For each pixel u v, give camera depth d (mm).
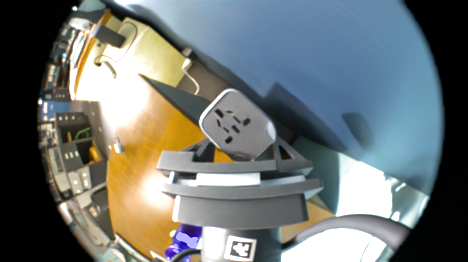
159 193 242
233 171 74
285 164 99
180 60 770
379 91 73
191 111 291
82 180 536
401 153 75
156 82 290
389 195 105
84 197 511
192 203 62
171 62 704
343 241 132
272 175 78
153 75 634
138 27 363
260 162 77
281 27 113
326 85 153
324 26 72
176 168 77
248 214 57
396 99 54
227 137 110
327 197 310
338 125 228
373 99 89
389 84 55
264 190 63
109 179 259
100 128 1078
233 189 65
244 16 129
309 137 620
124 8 277
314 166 495
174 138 230
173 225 248
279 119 845
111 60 381
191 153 86
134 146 239
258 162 77
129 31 367
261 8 99
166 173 85
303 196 60
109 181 260
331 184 336
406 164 65
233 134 109
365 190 192
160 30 483
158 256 276
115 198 265
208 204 62
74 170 404
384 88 64
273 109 661
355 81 98
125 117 236
